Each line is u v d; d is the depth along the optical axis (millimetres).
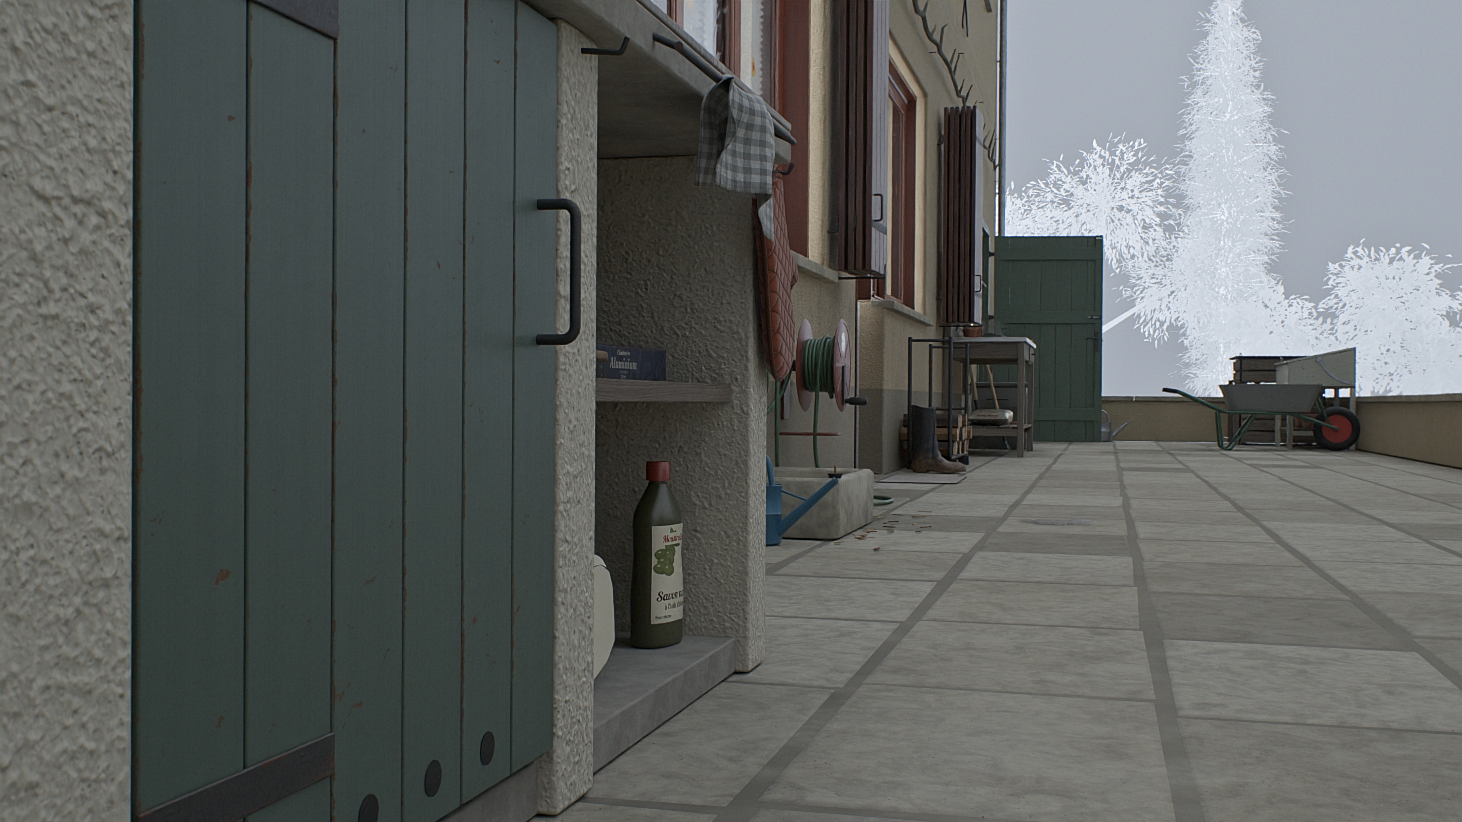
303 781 907
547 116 1298
